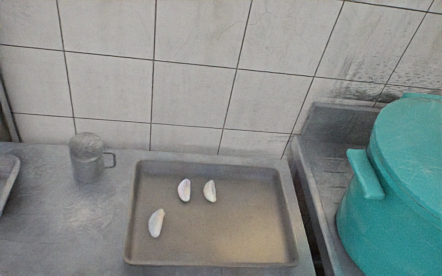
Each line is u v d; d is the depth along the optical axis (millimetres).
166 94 965
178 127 1048
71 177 863
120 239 776
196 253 781
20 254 720
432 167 613
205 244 799
